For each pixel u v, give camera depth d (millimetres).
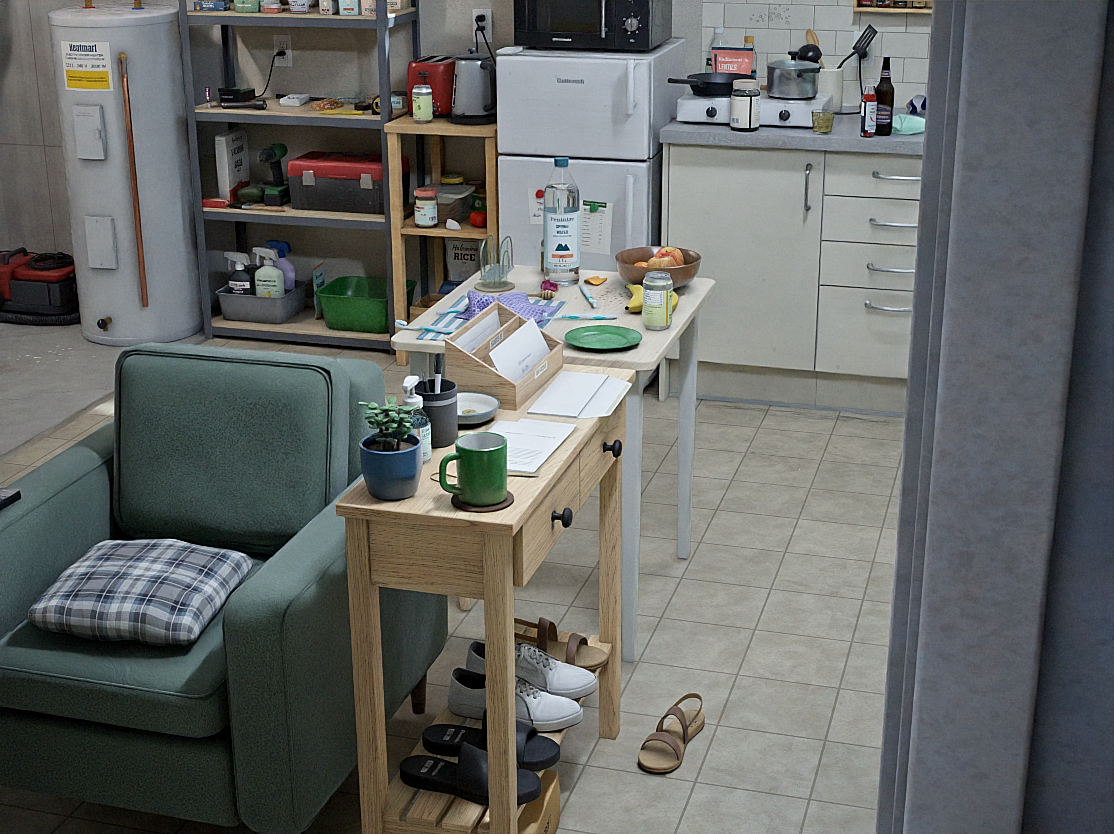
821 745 3396
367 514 2565
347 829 3122
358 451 3274
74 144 5837
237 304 6098
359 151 6077
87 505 3267
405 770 2855
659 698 3584
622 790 3243
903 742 814
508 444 2802
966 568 761
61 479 3226
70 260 6423
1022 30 676
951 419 739
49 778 2969
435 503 2574
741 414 5304
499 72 5202
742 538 4384
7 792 3247
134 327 6022
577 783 3268
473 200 5817
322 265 6164
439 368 2823
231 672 2750
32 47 6325
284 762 2784
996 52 682
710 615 3959
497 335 3096
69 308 6404
